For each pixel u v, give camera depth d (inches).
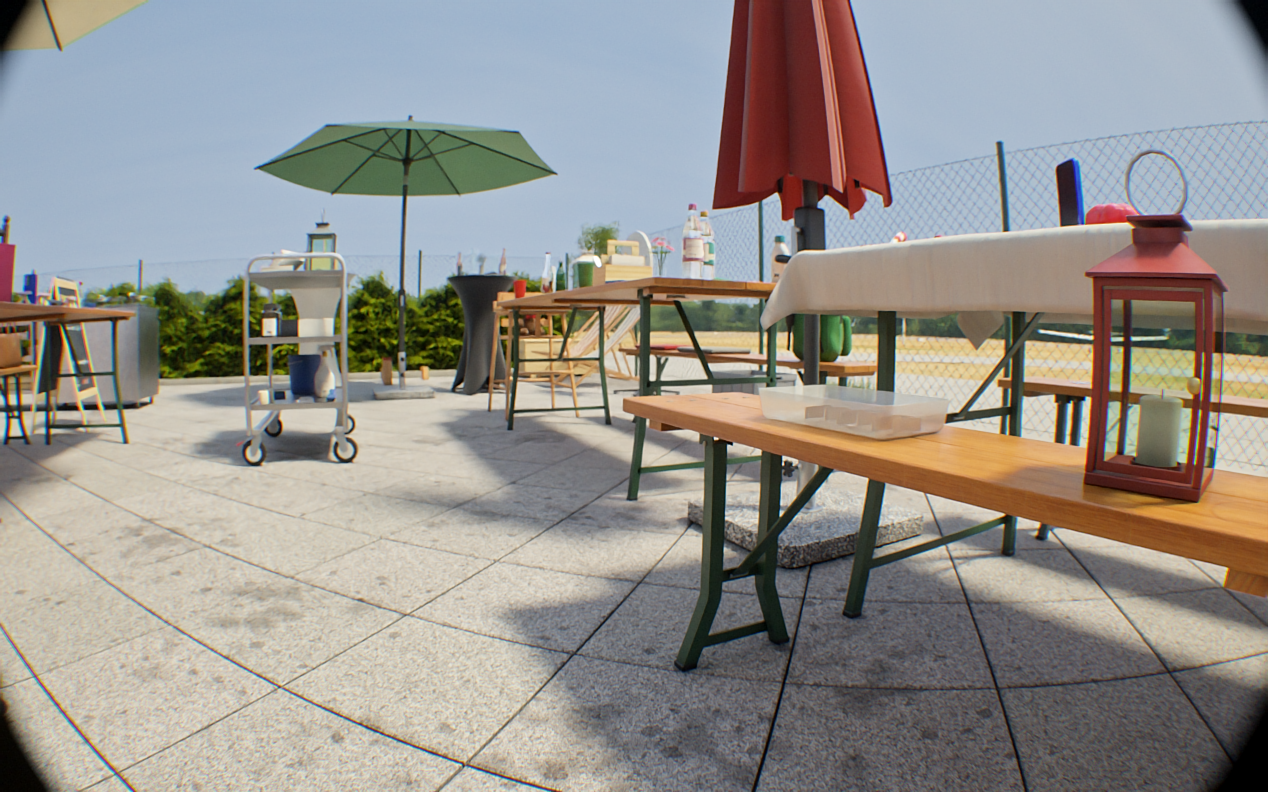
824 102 63.29
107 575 47.14
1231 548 11.64
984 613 48.23
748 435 35.03
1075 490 18.52
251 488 88.09
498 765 31.34
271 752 28.58
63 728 22.68
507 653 45.53
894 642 45.39
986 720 32.39
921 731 32.74
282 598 50.80
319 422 159.19
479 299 233.52
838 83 67.58
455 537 72.92
